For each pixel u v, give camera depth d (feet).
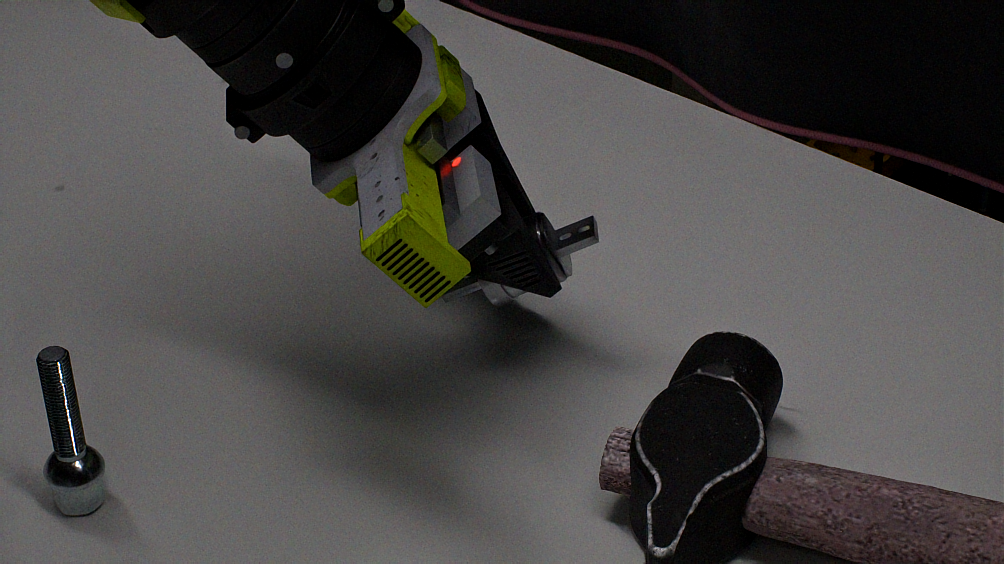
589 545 2.536
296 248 3.061
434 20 3.600
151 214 3.144
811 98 3.220
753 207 3.111
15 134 3.341
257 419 2.748
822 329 2.867
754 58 3.235
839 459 2.649
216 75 3.471
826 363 2.807
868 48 3.132
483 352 2.849
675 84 8.143
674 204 3.124
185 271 3.023
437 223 2.376
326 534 2.566
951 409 2.722
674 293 2.944
